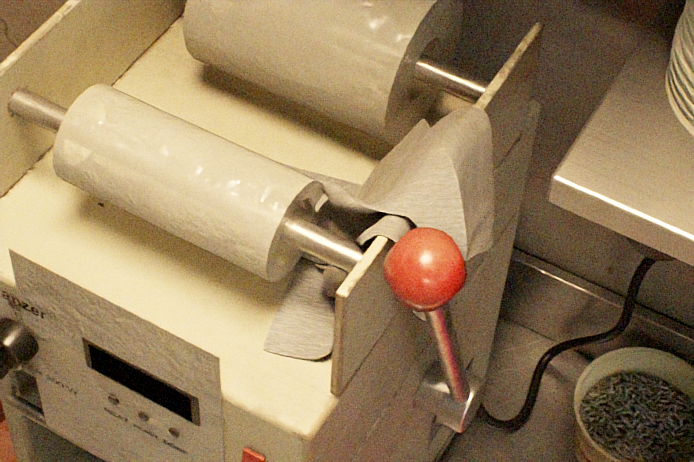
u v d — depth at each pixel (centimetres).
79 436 91.1
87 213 85.1
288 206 74.4
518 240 119.4
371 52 81.5
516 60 82.0
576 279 118.0
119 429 87.1
